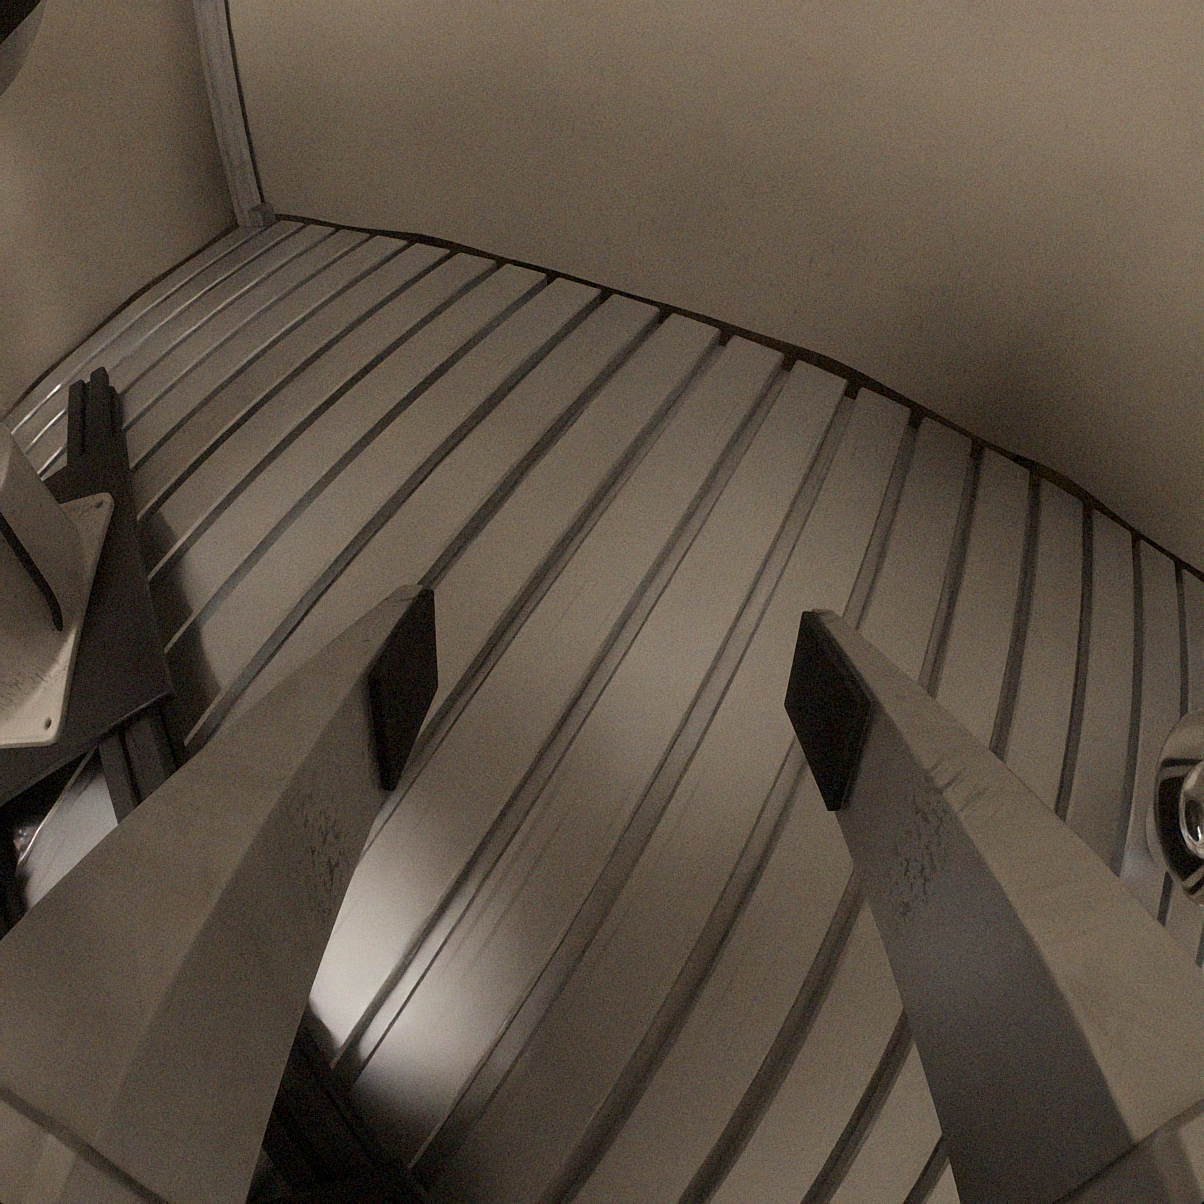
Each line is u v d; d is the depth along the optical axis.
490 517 0.323
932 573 0.301
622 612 0.283
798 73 0.251
